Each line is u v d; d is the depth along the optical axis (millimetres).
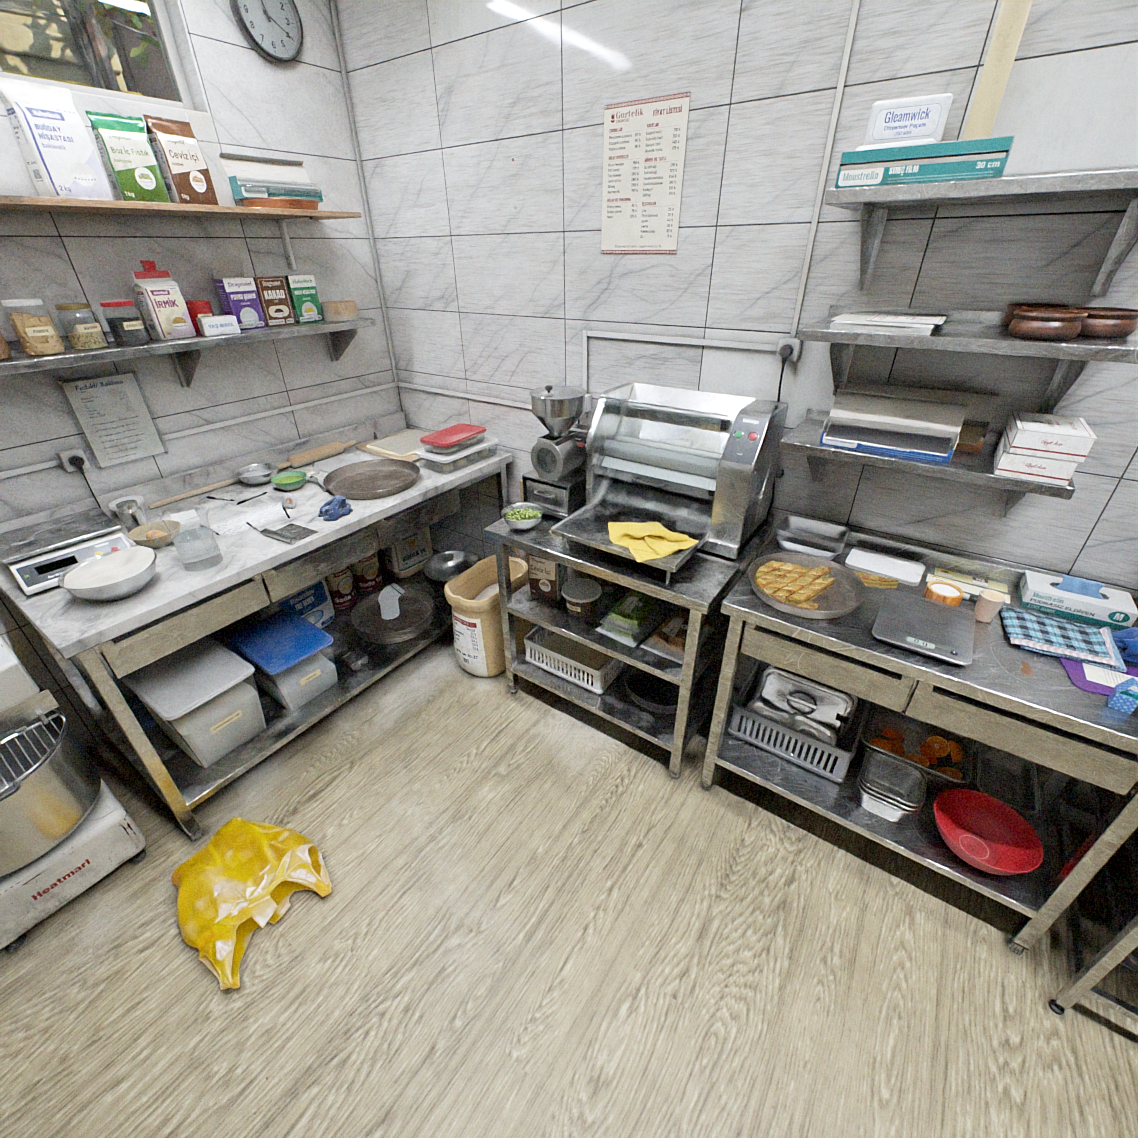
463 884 1714
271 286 2129
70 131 1537
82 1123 1253
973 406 1491
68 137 1536
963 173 1117
